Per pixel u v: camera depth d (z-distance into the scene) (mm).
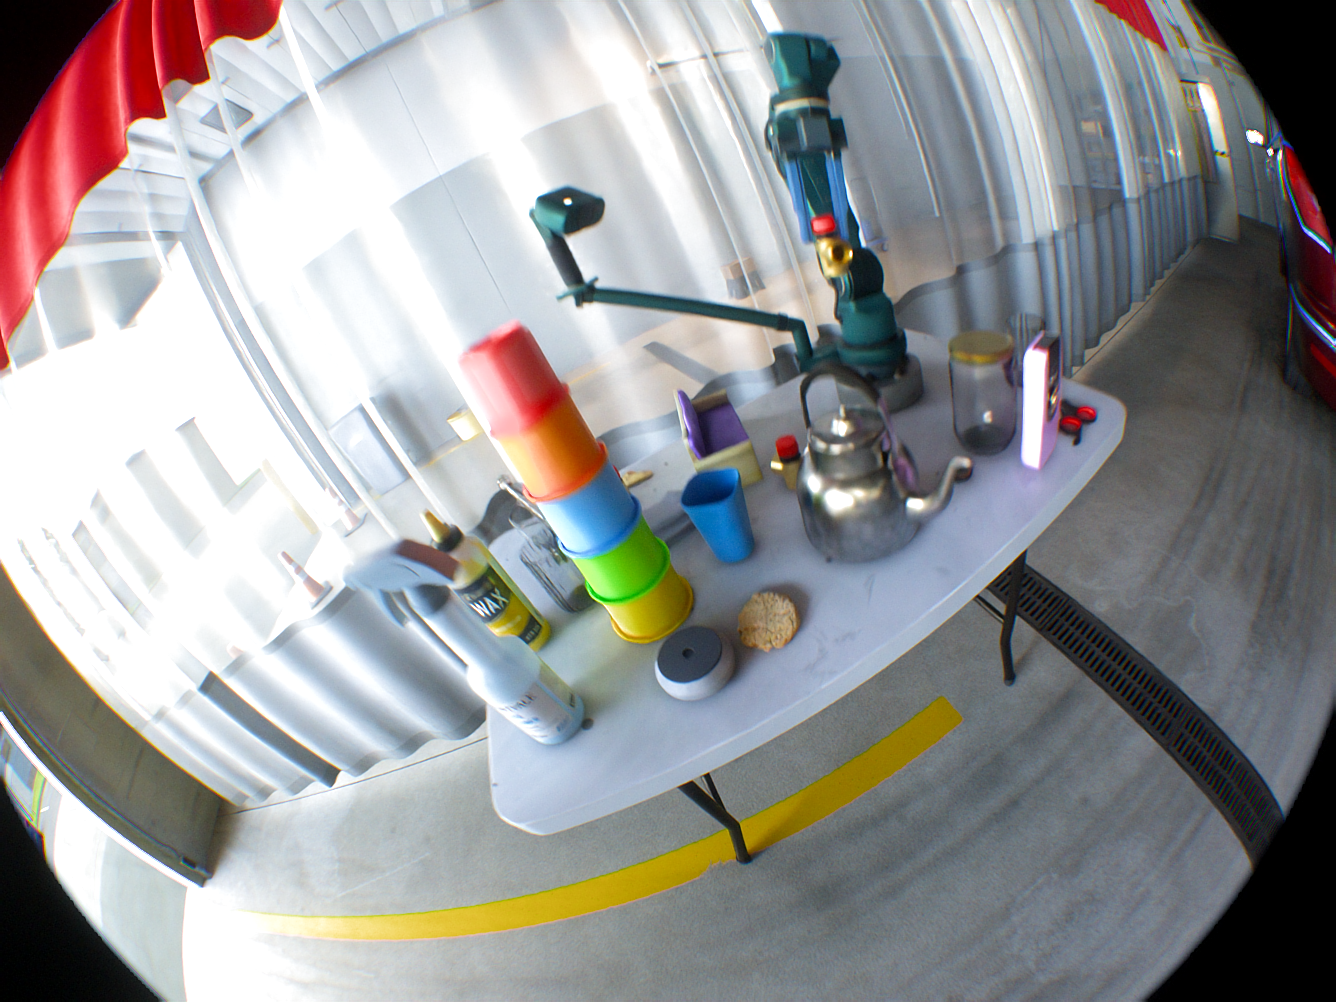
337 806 1180
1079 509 1026
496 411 343
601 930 692
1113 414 403
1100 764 513
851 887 613
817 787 841
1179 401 1009
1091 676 674
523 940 693
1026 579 979
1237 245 1319
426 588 320
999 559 376
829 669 367
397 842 1013
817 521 446
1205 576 588
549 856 898
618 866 833
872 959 457
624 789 346
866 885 602
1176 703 464
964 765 712
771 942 571
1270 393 632
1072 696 673
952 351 440
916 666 972
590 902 763
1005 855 501
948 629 1004
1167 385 1100
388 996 519
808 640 402
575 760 386
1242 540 533
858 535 420
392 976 584
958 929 426
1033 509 382
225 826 1127
